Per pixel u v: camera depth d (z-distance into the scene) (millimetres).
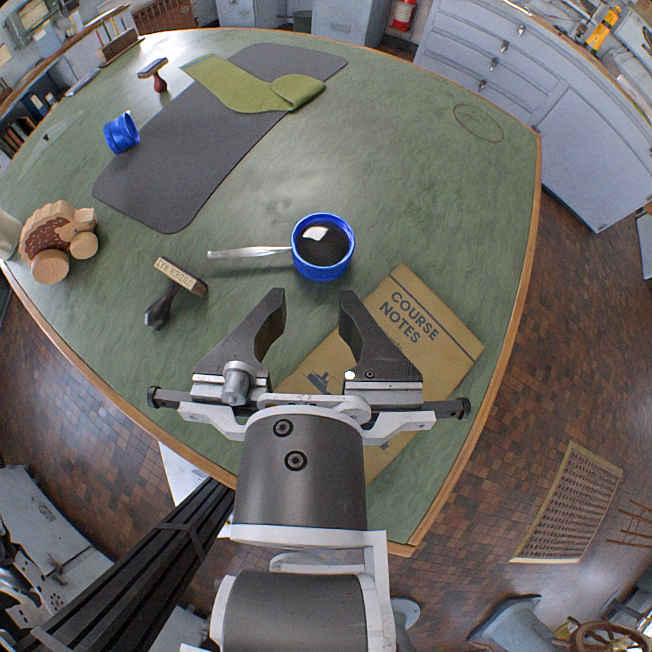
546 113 903
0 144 504
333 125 324
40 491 790
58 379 1008
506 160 341
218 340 267
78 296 262
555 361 1197
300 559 92
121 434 1002
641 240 1461
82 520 873
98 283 267
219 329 269
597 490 1072
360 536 84
